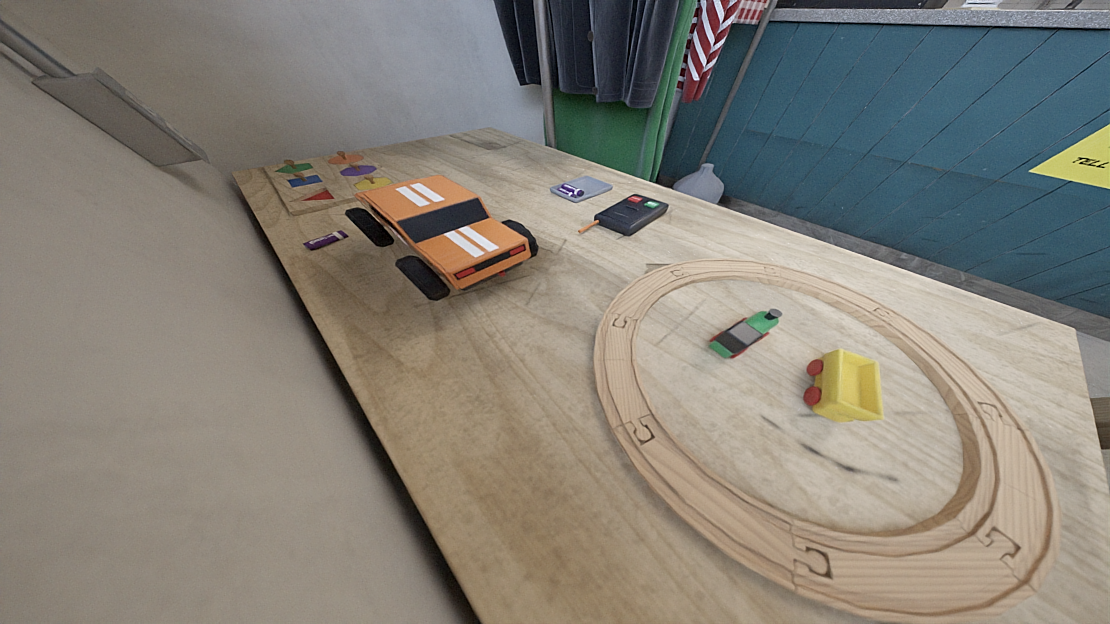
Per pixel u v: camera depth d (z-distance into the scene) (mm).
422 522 212
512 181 557
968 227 1011
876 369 225
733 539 171
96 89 285
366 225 309
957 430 229
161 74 462
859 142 1053
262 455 151
